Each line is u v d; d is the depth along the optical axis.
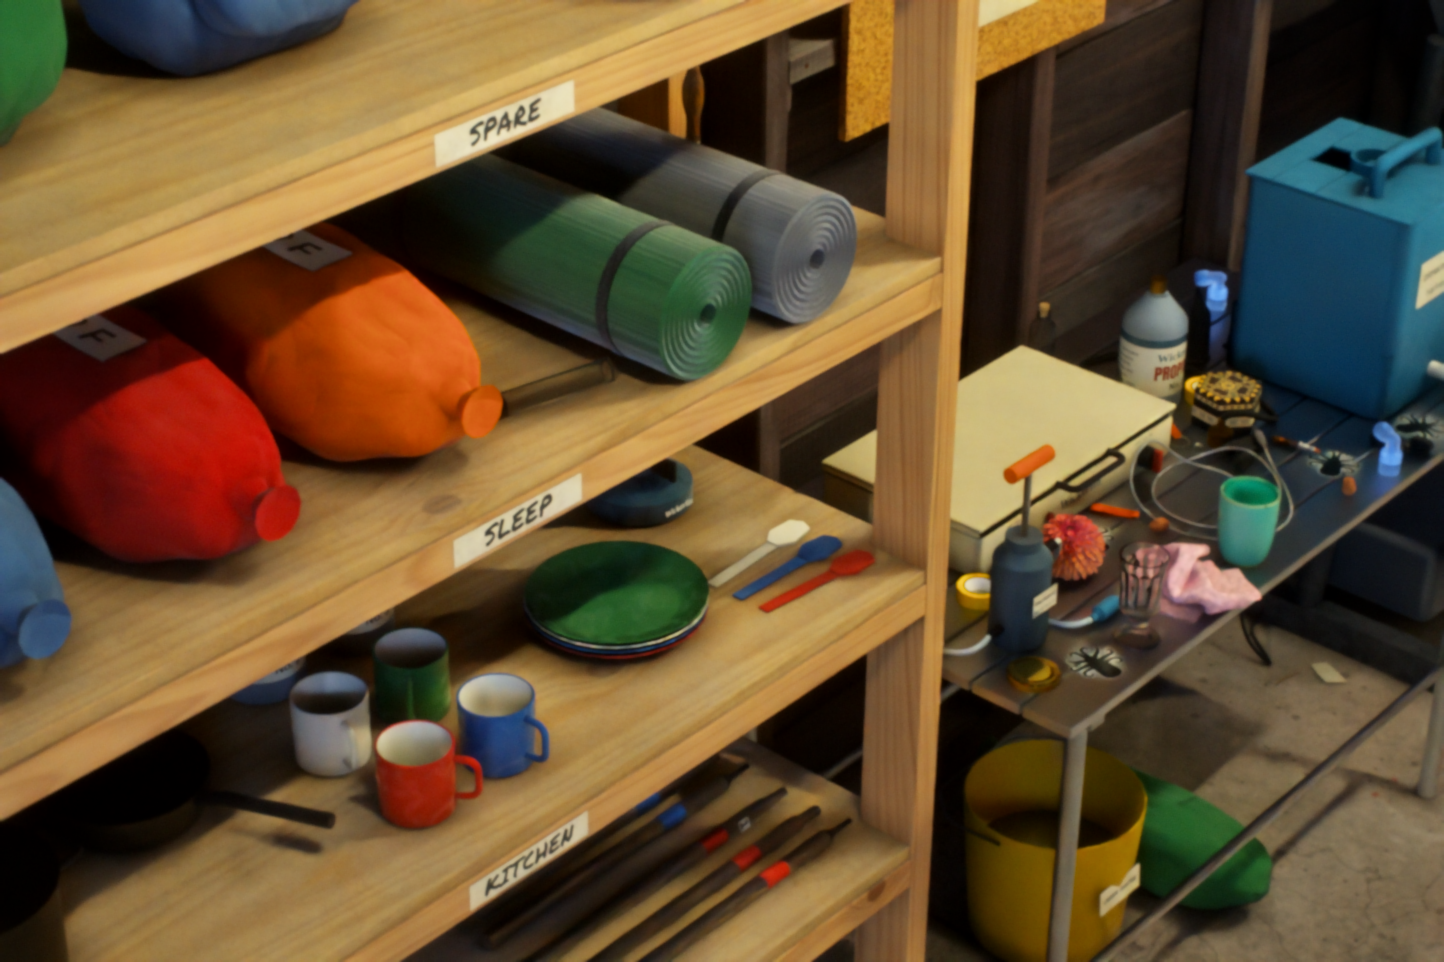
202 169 2.218
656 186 2.894
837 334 2.906
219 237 2.197
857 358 4.049
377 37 2.471
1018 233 4.105
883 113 3.684
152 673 2.312
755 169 2.875
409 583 2.517
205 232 2.184
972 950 4.112
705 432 2.786
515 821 2.797
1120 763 4.115
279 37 2.405
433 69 2.406
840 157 3.859
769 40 3.469
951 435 3.151
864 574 3.207
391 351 2.528
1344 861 4.301
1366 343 3.945
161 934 2.640
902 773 3.376
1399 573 4.759
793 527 3.288
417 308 2.572
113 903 2.680
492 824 2.792
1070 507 3.732
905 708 3.328
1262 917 4.182
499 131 2.402
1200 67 4.516
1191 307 4.304
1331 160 4.166
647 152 2.922
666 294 2.684
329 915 2.667
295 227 2.257
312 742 2.837
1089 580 3.613
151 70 2.400
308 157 2.246
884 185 3.949
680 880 3.356
